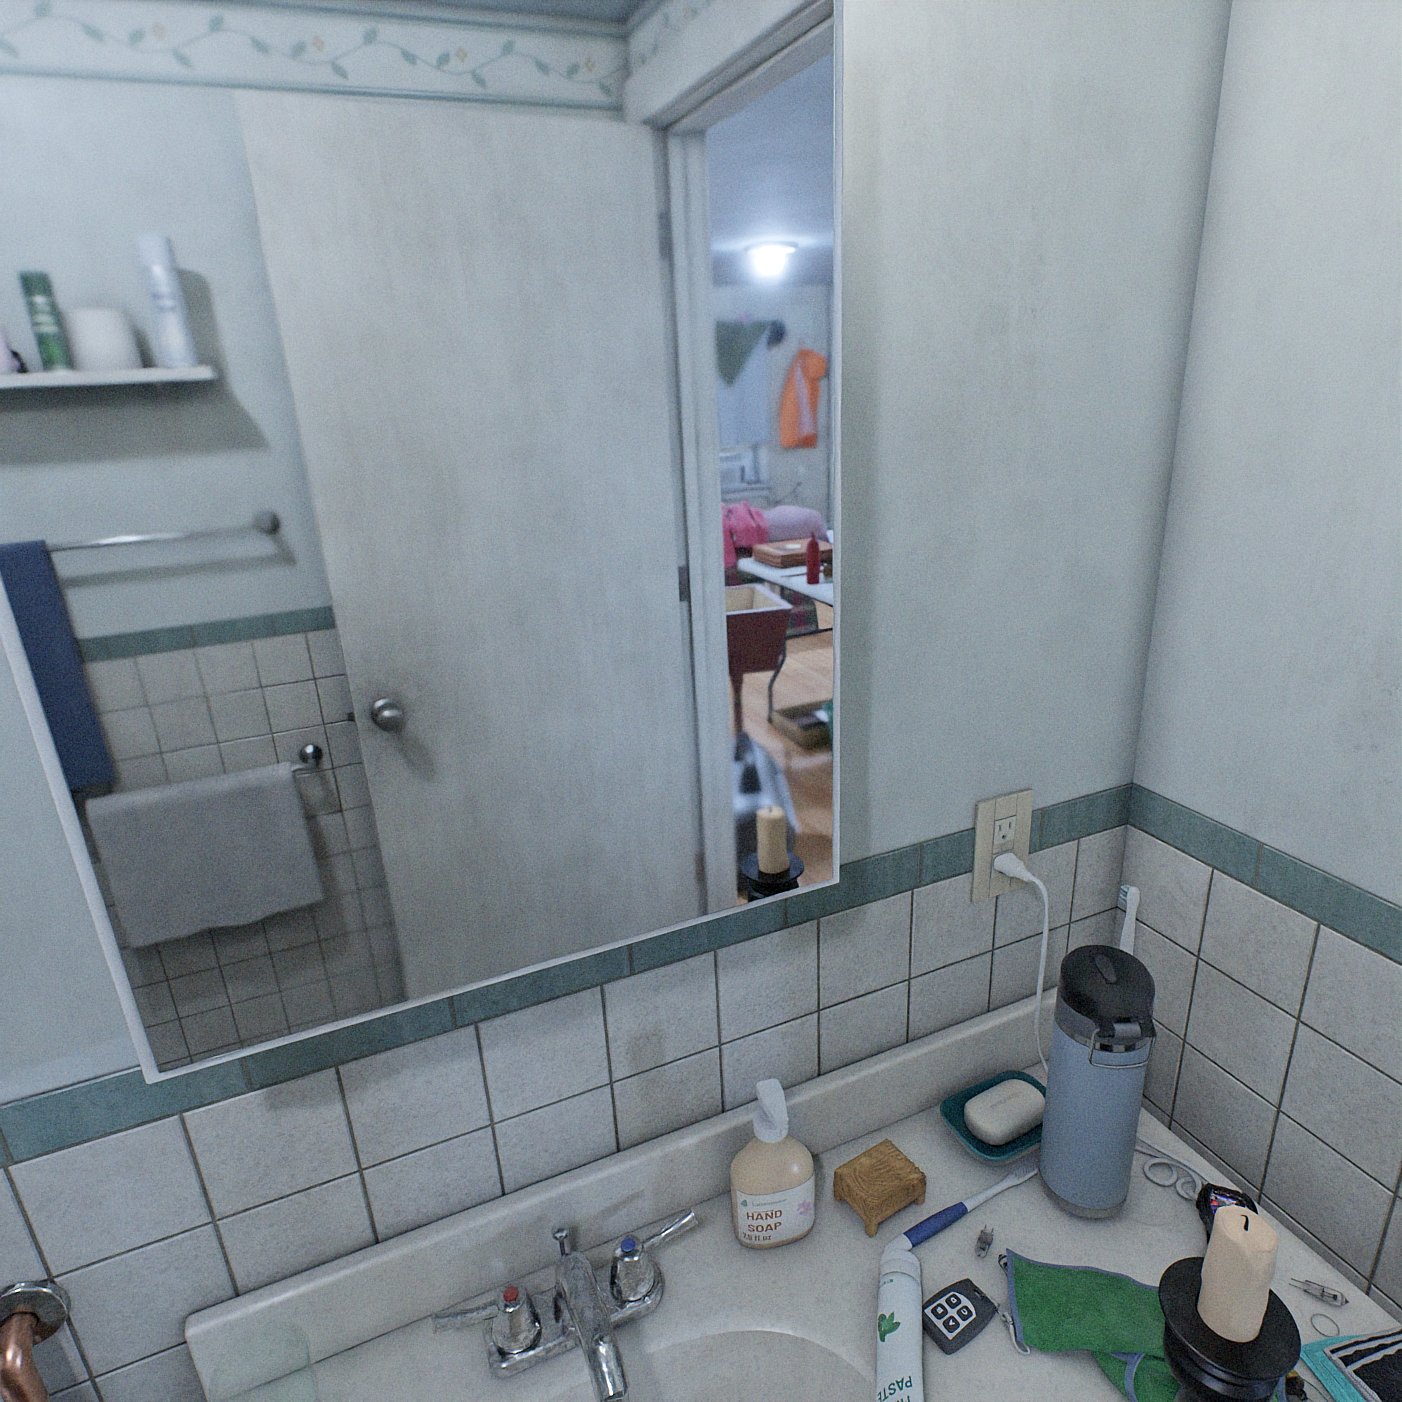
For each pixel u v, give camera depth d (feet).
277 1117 2.280
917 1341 2.341
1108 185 2.454
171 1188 2.223
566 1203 2.659
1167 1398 2.287
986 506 2.610
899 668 2.659
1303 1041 2.787
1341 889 2.591
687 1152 2.794
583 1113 2.670
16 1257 2.120
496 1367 2.400
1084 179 2.418
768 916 2.730
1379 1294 2.705
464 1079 2.469
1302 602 2.554
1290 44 2.324
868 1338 2.470
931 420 2.450
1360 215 2.247
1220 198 2.563
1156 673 3.055
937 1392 2.333
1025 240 2.401
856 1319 2.520
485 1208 2.591
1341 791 2.548
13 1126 2.029
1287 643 2.615
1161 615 2.995
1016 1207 2.826
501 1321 2.411
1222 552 2.753
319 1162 2.366
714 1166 2.860
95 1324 2.250
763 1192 2.645
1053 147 2.353
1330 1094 2.736
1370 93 2.180
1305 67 2.301
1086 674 2.978
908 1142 3.080
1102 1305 2.463
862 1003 3.005
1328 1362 2.312
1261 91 2.410
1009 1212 2.811
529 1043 2.520
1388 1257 2.658
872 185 2.187
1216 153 2.551
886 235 2.240
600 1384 2.128
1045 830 3.113
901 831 2.855
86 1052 2.052
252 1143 2.274
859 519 2.452
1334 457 2.405
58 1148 2.088
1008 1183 2.891
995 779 2.953
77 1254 2.177
